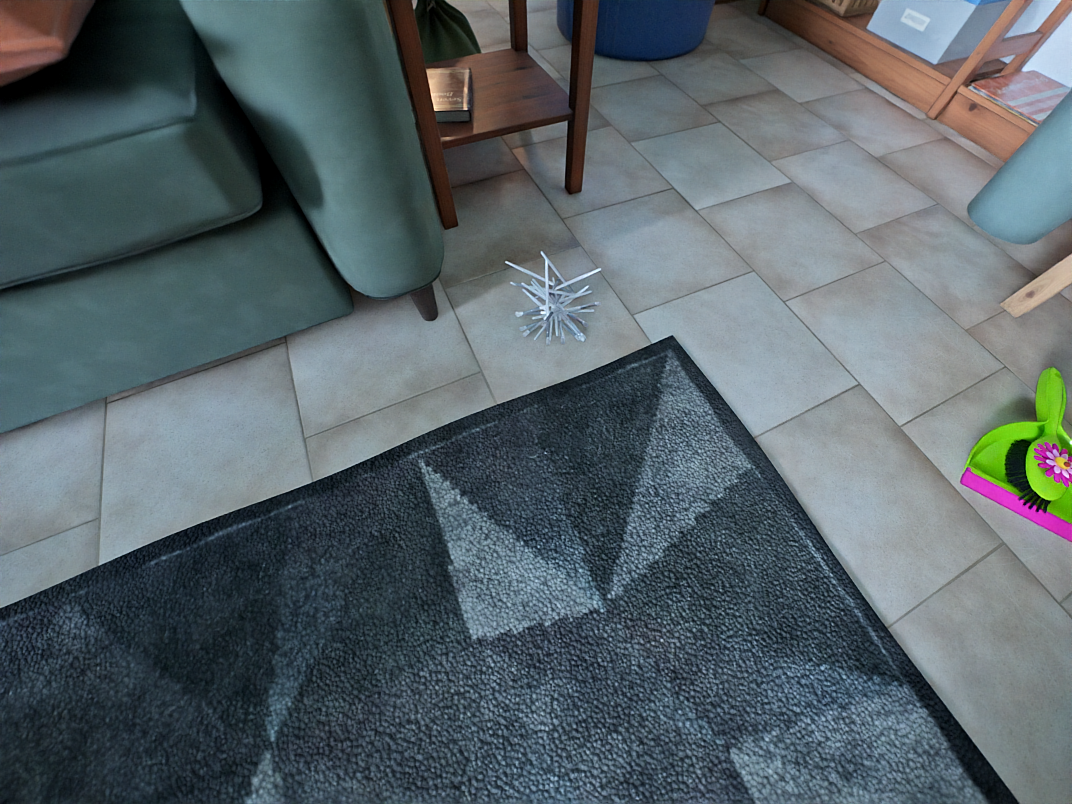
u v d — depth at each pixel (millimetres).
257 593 548
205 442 657
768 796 458
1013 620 555
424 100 677
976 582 579
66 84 364
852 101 1256
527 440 666
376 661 512
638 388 717
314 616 537
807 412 710
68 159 325
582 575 567
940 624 552
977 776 468
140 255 446
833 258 900
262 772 457
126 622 526
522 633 535
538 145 1081
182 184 373
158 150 345
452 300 811
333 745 471
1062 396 680
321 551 577
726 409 701
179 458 642
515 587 557
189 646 515
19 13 264
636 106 1195
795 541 598
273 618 534
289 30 331
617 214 950
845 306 831
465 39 956
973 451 652
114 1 438
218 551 572
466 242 893
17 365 475
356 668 507
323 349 749
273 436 664
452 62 913
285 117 386
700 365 751
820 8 1372
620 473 642
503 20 1482
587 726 488
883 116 1217
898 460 669
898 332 802
